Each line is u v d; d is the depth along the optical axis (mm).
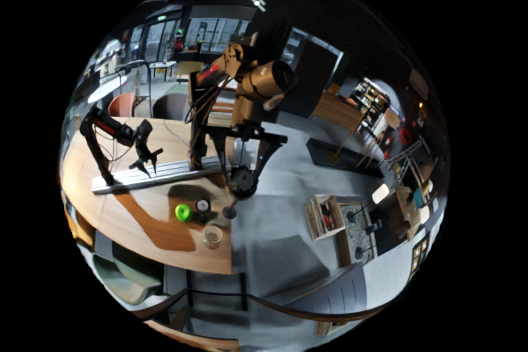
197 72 403
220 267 471
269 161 2060
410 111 2526
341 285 665
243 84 251
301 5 2687
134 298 169
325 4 2210
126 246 356
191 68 1702
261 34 4003
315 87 2758
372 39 2887
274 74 200
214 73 316
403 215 1100
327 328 85
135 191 549
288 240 1377
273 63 196
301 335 92
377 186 2523
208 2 2473
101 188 425
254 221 1441
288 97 2966
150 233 459
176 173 672
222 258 502
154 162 479
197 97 420
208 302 459
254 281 1008
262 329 169
